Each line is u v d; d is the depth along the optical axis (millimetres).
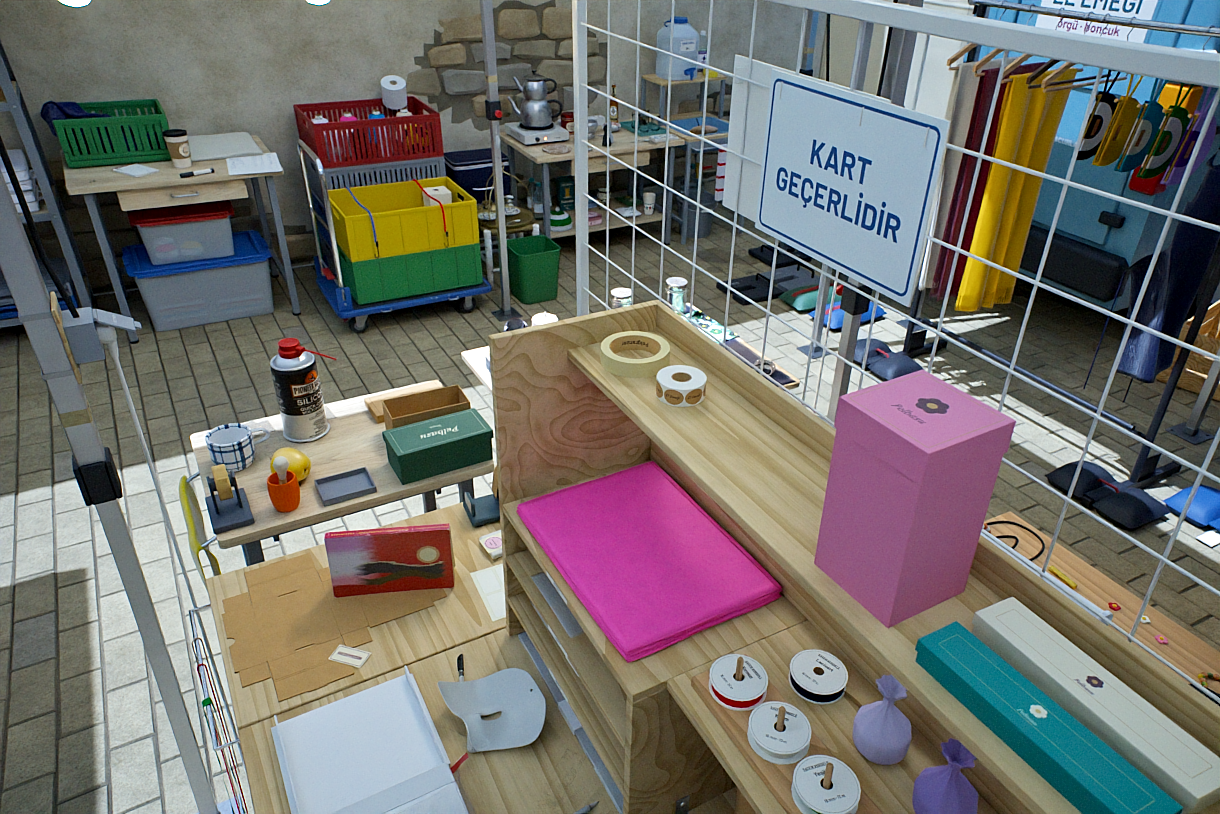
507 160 4864
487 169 4831
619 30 5193
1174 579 2894
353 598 1678
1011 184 3398
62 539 2953
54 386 1470
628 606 1226
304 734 1419
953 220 3559
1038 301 4709
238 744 2015
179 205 4176
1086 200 3967
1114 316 822
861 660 1154
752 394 1226
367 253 4060
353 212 4336
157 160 4023
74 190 3691
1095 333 4397
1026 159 3339
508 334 1305
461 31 4773
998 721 766
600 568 1290
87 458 1547
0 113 4042
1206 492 3177
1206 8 3436
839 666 1148
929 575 871
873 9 977
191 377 3854
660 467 1535
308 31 4443
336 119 4597
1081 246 4015
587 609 1238
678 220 5317
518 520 1413
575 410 1430
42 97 4081
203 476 2001
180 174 3844
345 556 1636
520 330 1317
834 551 918
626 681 1142
